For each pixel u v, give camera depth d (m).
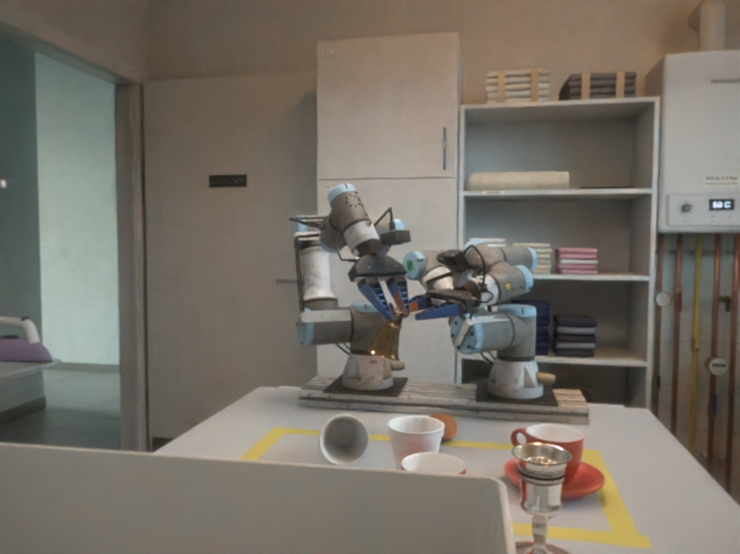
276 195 2.809
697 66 2.275
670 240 2.611
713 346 2.522
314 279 1.421
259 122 2.809
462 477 0.346
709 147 2.281
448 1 2.747
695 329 2.532
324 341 1.398
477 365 2.791
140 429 3.064
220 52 2.985
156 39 3.051
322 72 2.363
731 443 2.528
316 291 1.410
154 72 3.063
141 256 3.013
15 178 4.061
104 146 5.399
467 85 2.750
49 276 5.589
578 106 2.353
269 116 2.796
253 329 2.874
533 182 2.389
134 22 2.936
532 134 2.685
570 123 2.650
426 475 0.349
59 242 5.547
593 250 2.374
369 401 1.410
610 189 2.311
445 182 2.289
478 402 1.351
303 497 0.361
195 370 2.960
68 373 5.491
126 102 2.984
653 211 2.284
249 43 2.952
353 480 0.356
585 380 2.696
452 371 2.323
